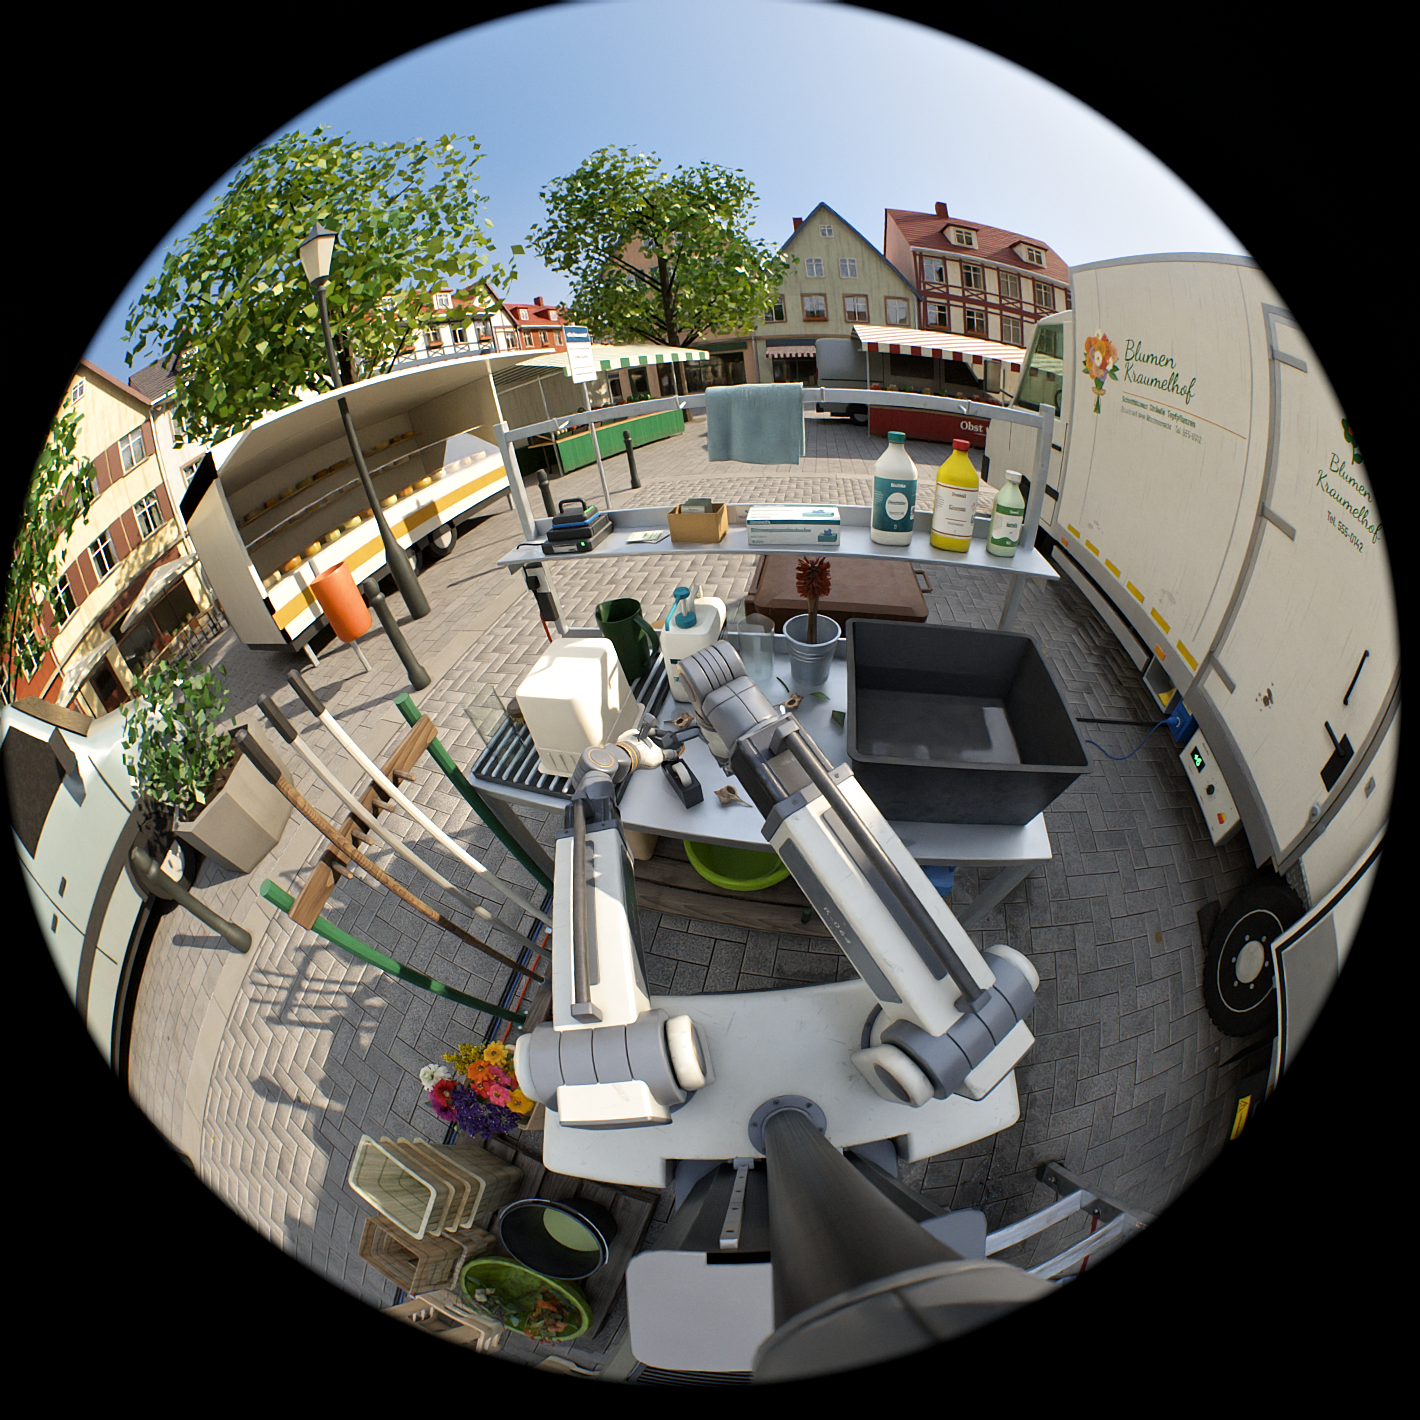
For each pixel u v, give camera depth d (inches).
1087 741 66.82
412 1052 39.45
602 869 18.68
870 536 34.68
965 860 27.92
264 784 68.74
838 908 13.30
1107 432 60.65
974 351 224.29
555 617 51.51
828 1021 16.13
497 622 132.96
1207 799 36.17
